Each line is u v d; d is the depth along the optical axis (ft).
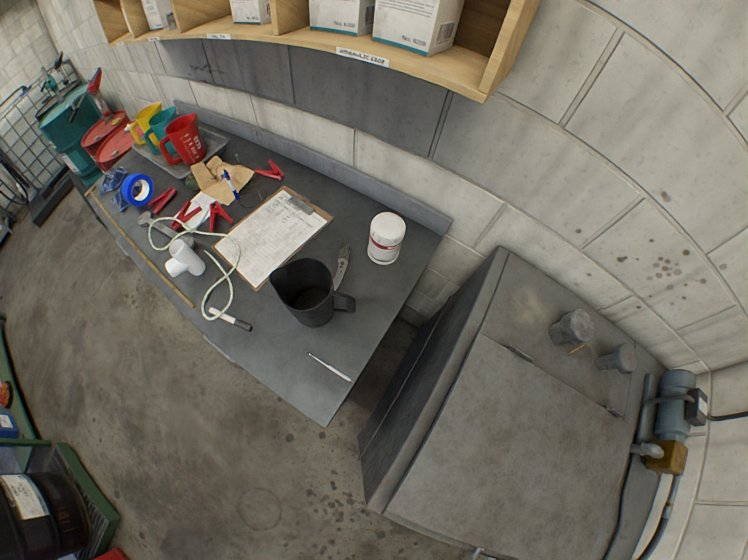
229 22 1.199
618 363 1.588
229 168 2.604
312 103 2.088
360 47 0.955
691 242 1.104
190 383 4.247
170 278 2.107
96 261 4.910
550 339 1.927
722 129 0.539
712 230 0.923
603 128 1.074
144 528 2.761
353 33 1.013
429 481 1.332
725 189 0.712
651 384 1.760
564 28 0.785
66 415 3.237
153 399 3.967
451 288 3.410
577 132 1.197
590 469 1.385
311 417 1.812
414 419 1.663
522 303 2.035
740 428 0.851
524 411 1.554
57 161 4.800
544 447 1.454
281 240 2.383
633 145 1.018
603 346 1.954
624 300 1.862
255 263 2.257
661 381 1.686
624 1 0.480
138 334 4.426
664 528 0.933
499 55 0.701
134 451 3.434
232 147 2.901
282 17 0.930
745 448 0.691
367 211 2.647
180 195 2.514
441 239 2.609
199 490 3.436
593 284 1.984
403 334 5.177
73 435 3.111
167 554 2.634
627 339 2.015
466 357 1.697
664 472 1.220
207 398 4.194
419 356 3.108
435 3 0.733
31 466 2.212
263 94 2.239
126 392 3.885
